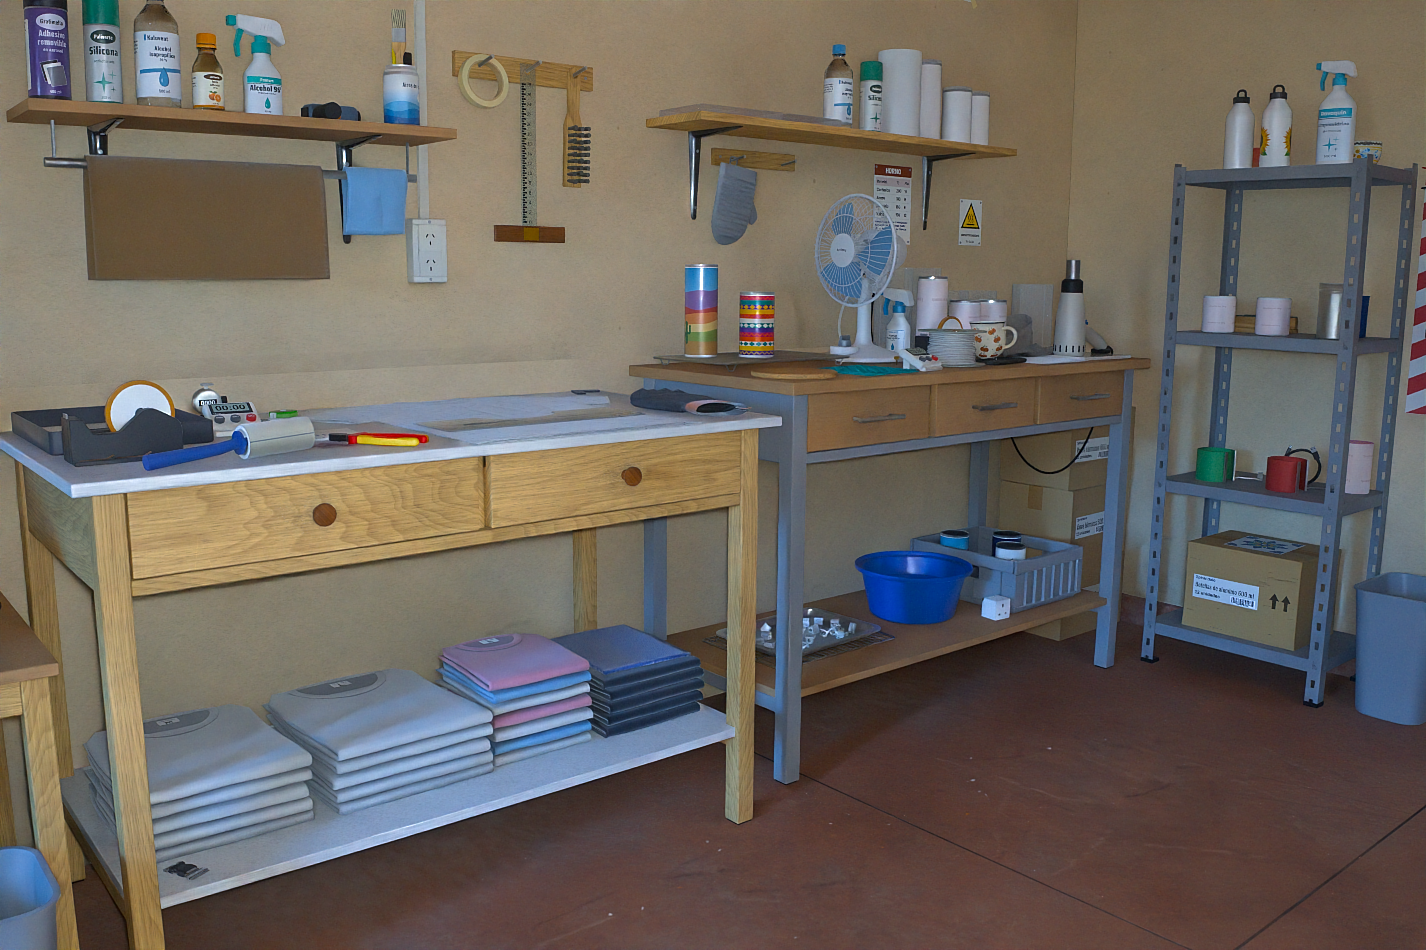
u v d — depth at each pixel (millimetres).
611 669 2260
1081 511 3491
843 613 3090
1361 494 3041
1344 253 3113
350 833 1849
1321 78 2898
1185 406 3514
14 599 1997
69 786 1992
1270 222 3258
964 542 3293
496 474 1886
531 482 1929
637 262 2728
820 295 3109
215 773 1786
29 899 1565
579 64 2559
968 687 3130
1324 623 2935
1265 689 3112
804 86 2976
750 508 2238
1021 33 3487
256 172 2073
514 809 2396
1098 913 2008
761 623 2902
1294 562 3021
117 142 2003
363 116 2274
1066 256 3772
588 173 2550
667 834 2296
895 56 2985
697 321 2665
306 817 1874
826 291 3120
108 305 2031
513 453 1900
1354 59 3035
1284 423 3288
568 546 2713
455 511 1848
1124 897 2060
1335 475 2879
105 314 2030
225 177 2037
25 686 1530
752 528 2248
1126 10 3519
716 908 2026
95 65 1869
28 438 1808
